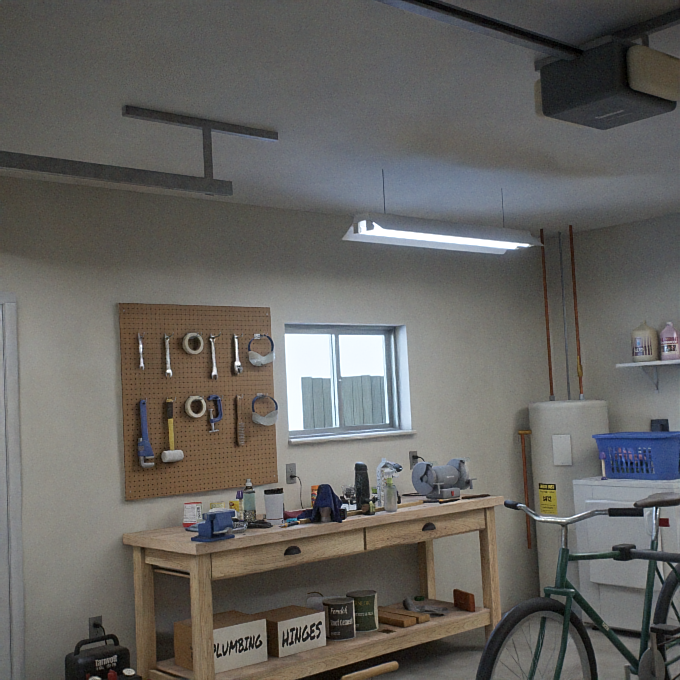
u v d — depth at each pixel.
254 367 5.414
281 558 4.694
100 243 4.888
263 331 5.474
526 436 6.939
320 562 5.636
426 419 6.296
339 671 5.389
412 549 6.122
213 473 5.185
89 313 4.819
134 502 4.896
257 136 3.997
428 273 6.417
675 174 5.287
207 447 5.173
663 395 6.547
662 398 6.552
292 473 5.549
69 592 4.639
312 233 5.795
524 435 6.925
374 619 5.257
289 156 4.479
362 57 3.233
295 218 5.720
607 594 5.929
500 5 2.860
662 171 5.196
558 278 7.190
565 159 4.810
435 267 6.466
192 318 5.176
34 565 4.539
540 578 6.628
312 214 5.807
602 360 6.904
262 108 3.734
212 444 5.195
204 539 4.363
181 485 5.052
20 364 4.571
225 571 4.483
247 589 5.294
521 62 3.362
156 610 4.929
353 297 5.968
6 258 4.568
